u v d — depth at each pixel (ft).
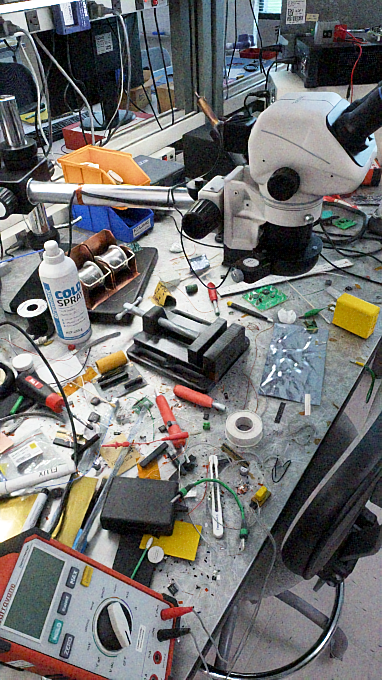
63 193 2.639
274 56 9.078
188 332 2.656
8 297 3.281
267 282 3.253
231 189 2.301
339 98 2.058
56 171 4.347
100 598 1.425
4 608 1.220
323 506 1.626
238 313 3.027
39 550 1.358
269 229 2.358
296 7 4.940
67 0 2.619
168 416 2.327
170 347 2.674
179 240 3.788
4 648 1.167
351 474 1.642
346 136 1.857
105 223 3.805
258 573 2.248
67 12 3.331
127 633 1.385
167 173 3.982
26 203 2.692
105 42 5.047
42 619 1.274
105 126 5.317
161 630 1.509
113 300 3.053
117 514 1.888
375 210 3.794
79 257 3.095
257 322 2.949
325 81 4.281
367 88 4.352
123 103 6.546
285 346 2.767
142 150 4.804
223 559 1.842
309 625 3.998
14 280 3.444
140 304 3.149
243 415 2.315
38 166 2.779
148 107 6.800
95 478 2.091
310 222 2.199
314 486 2.572
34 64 17.607
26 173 2.681
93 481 2.081
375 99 1.752
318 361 2.659
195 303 3.130
